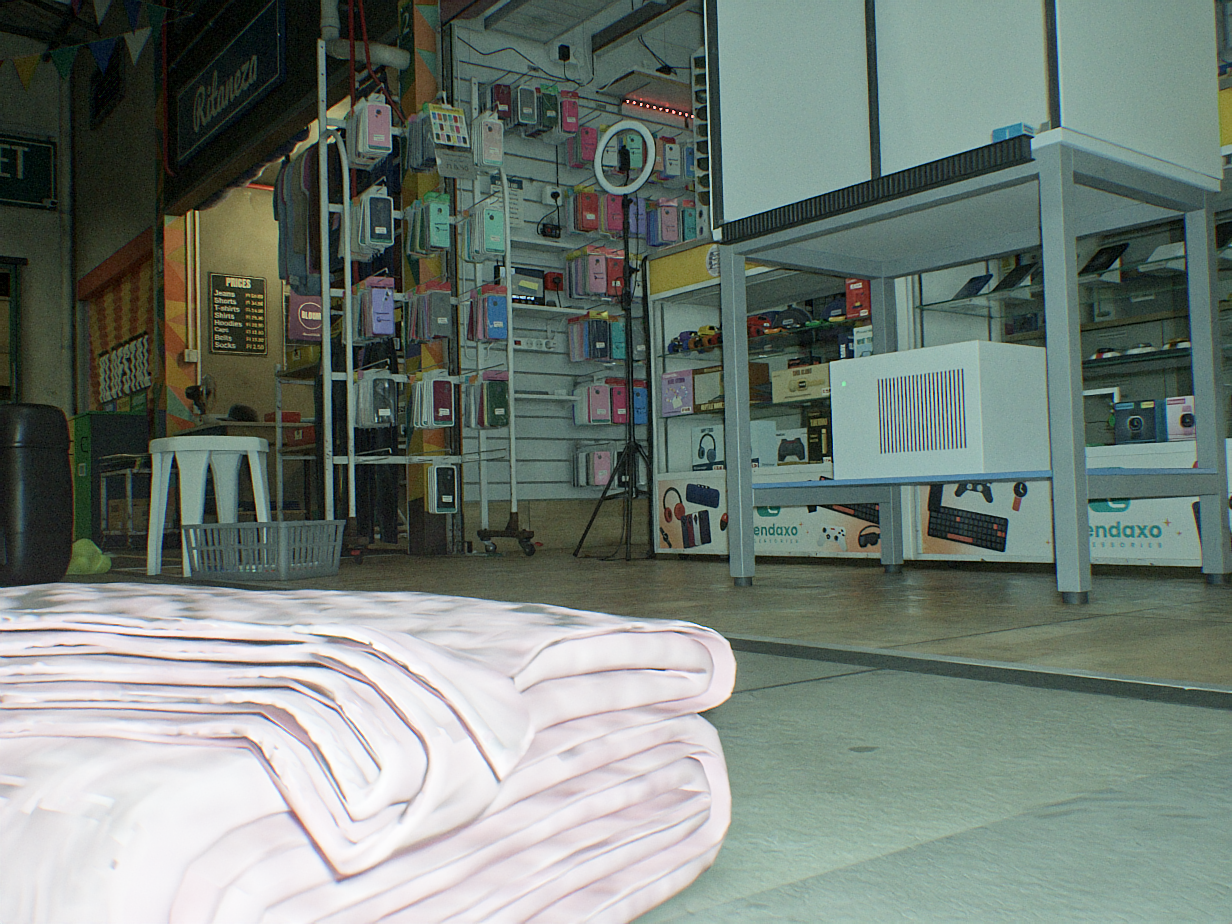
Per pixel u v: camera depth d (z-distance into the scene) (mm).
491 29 5259
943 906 539
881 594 2292
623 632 548
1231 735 895
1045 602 2027
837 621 1809
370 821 361
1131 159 2149
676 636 576
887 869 594
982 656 1371
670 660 568
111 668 412
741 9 2785
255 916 344
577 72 5550
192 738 380
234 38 6811
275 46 6277
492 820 452
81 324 10216
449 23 5122
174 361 8040
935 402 2368
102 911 321
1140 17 2186
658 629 548
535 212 5347
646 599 2330
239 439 3745
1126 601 2004
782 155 2849
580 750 500
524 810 463
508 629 511
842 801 732
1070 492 1995
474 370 5124
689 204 5689
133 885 323
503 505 5164
